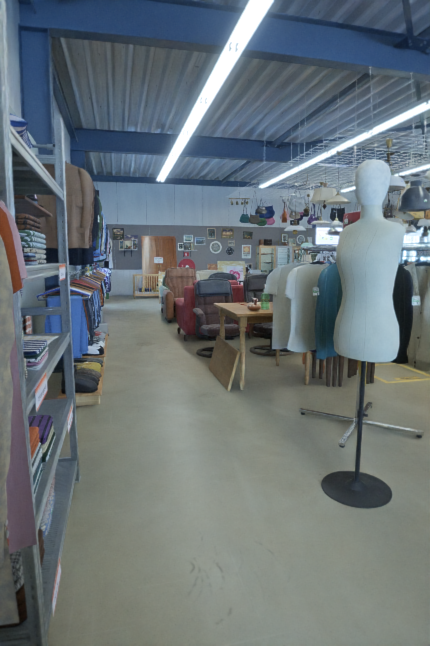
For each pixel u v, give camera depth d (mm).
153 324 8095
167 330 7418
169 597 1540
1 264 557
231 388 4096
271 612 1472
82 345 3501
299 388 4095
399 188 5367
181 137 7678
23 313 2185
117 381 4320
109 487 2303
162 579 1630
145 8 4410
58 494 1997
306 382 4196
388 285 2004
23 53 4202
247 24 4021
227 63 4740
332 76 6475
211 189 14983
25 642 1191
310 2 4623
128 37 4368
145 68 6215
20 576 1280
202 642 1351
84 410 3485
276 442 2884
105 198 14184
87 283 4837
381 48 5097
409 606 1488
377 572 1661
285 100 7562
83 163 9074
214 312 5723
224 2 4686
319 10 4831
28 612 1167
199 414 3407
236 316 3865
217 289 5749
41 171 1526
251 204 15404
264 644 1343
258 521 2004
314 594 1553
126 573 1660
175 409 3519
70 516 2034
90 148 9063
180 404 3641
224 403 3669
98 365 4303
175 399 3771
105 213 14252
